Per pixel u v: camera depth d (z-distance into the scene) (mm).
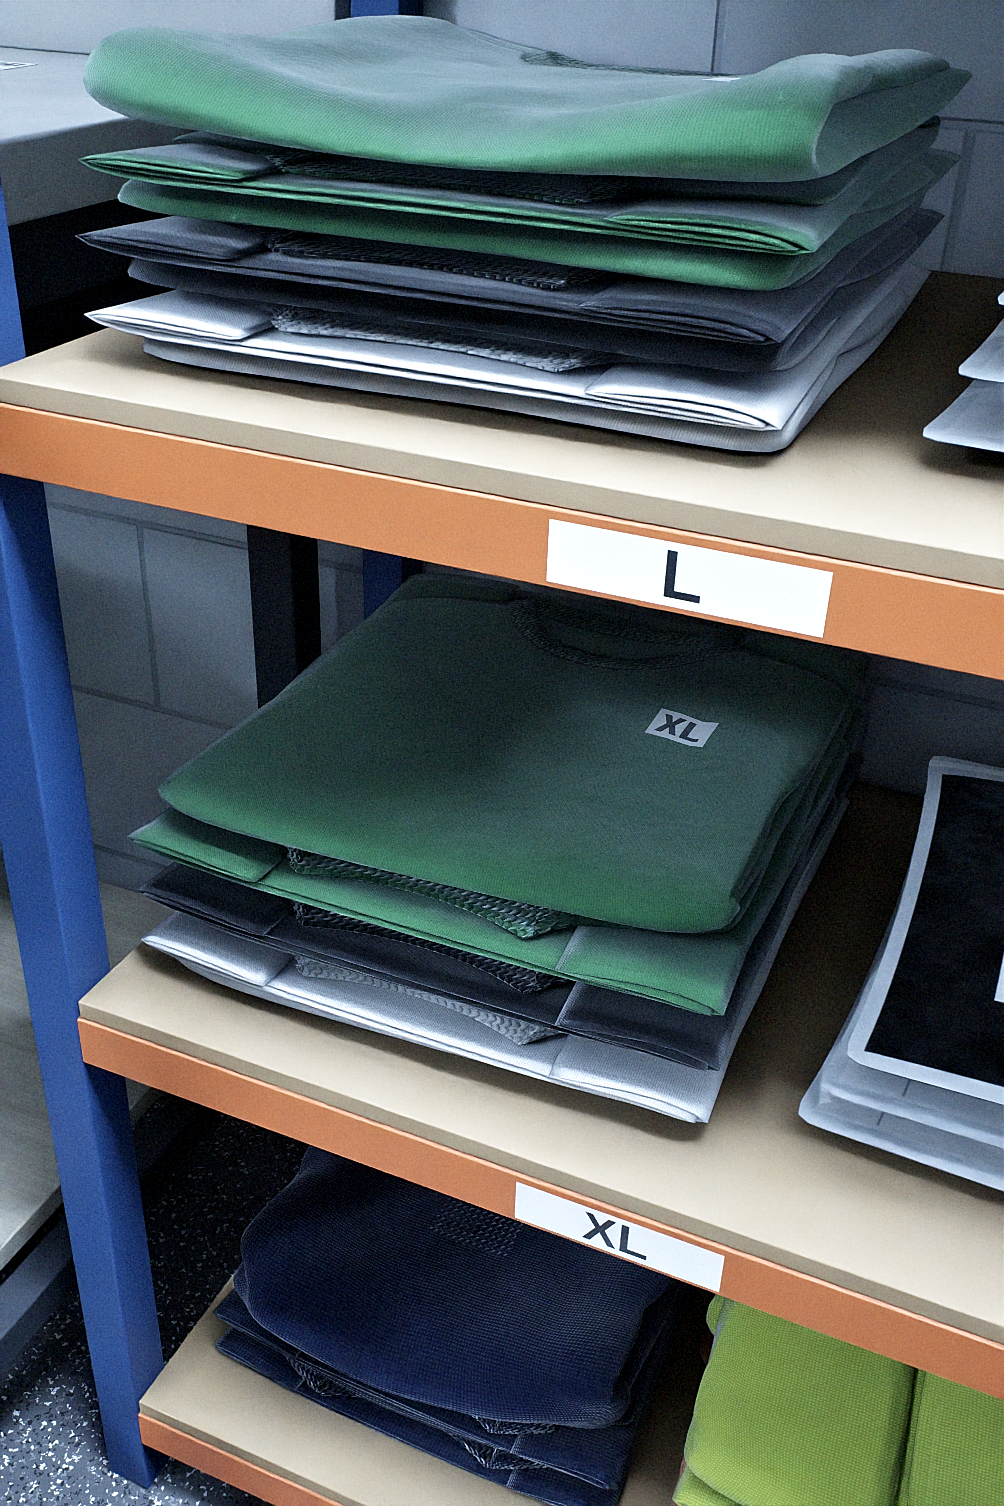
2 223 640
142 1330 1000
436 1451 985
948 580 512
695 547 542
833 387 658
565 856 746
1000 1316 665
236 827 769
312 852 762
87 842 807
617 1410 934
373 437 589
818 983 864
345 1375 993
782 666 950
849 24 845
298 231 646
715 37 878
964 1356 676
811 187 591
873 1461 900
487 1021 788
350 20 758
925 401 652
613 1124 761
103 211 819
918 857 857
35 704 737
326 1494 971
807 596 533
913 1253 694
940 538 513
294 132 579
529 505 564
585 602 1041
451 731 857
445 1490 967
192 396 628
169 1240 1261
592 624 1008
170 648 1287
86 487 650
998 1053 707
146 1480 1062
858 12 841
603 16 898
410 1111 765
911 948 777
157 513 1223
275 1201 1057
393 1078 785
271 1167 1335
